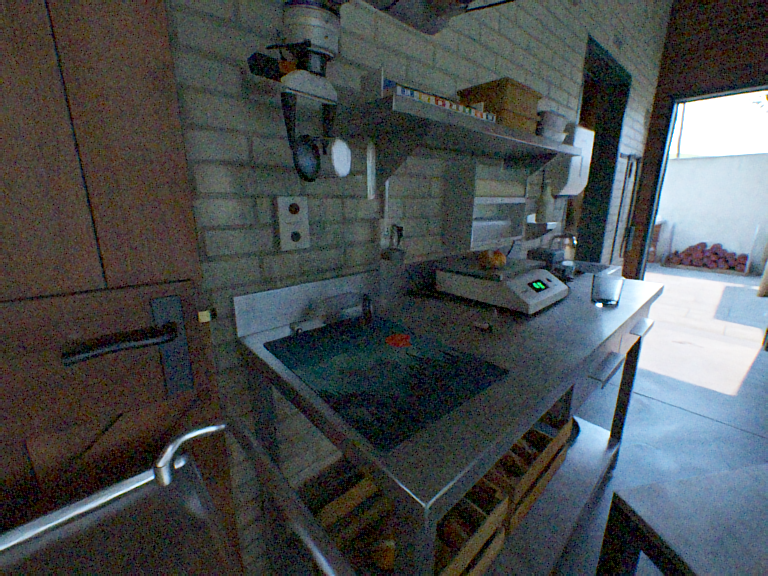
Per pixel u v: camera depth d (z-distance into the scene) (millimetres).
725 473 507
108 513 415
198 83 642
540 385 573
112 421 522
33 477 483
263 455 419
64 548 373
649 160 2907
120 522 403
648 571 1098
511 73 1356
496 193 1213
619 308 975
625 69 2282
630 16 2156
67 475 492
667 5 2673
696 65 2708
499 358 670
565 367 634
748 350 2695
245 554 915
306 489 1022
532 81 1480
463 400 526
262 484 867
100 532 391
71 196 444
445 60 1085
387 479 394
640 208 3132
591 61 2032
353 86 871
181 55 616
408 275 1127
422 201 1136
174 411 557
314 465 1027
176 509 420
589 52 1907
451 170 1165
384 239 1005
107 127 450
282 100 576
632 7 2156
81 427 502
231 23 662
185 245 530
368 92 741
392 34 926
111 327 483
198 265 546
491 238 1291
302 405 548
